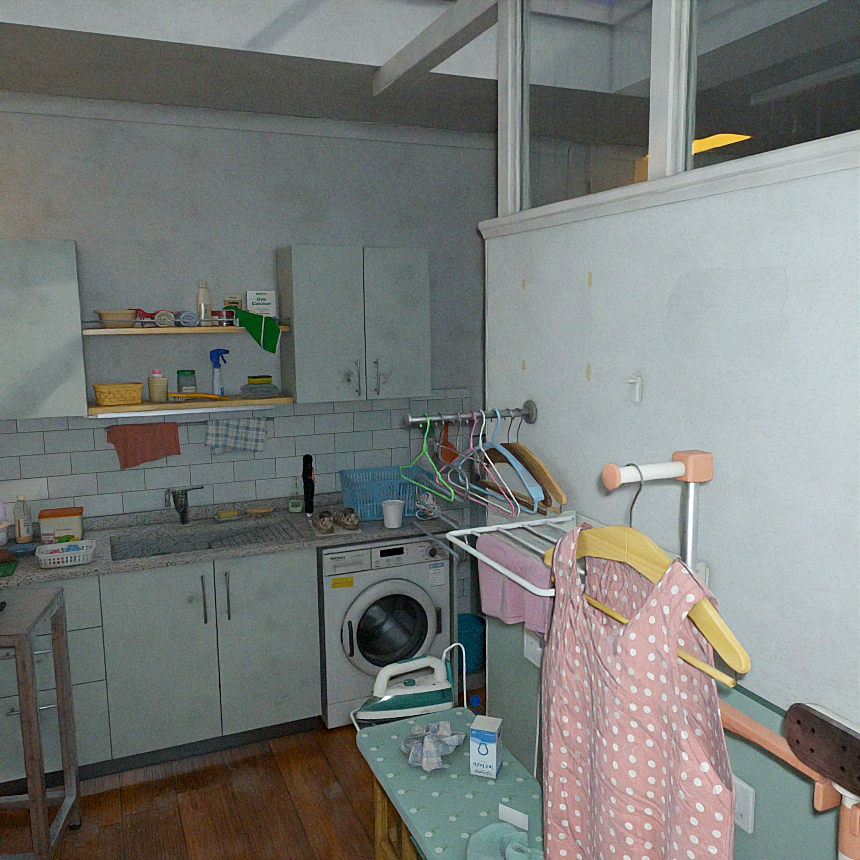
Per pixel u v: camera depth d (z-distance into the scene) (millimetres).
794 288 1238
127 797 3070
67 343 3150
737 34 2652
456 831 1622
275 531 3613
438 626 3646
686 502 1102
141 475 3603
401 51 2706
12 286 3050
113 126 3389
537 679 2076
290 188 3715
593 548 1148
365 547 3483
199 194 3560
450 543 3666
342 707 3541
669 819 993
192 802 3034
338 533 3441
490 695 2345
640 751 1025
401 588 3528
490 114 3636
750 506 1352
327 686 3498
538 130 3970
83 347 3363
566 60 3198
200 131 3528
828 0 2327
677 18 1491
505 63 2073
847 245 1146
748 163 1283
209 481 3727
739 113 3667
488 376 2222
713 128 3968
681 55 1496
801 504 1253
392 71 2794
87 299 3434
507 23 2050
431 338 4093
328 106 3464
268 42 2739
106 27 2539
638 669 1011
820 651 1237
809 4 2387
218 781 3169
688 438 1483
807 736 904
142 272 3508
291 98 3328
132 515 3598
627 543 1075
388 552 3527
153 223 3500
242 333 3712
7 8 2428
